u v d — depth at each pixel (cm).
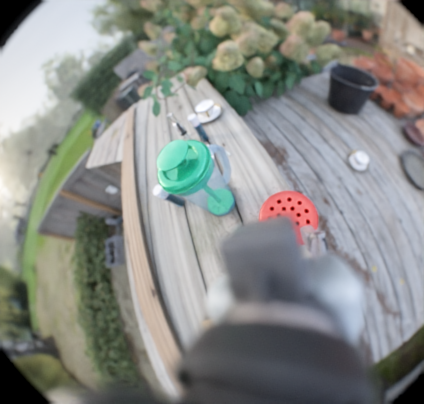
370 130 60.2
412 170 41.6
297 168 71.0
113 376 76.1
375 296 35.5
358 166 57.6
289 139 78.8
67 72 1091.0
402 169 45.7
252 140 43.2
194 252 36.9
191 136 54.7
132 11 405.6
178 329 30.0
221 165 43.8
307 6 240.9
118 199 192.7
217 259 34.0
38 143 1057.6
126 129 81.9
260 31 45.9
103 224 212.7
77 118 1701.7
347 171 60.1
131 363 111.5
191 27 74.9
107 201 186.1
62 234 195.5
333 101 70.0
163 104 79.5
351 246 48.8
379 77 52.0
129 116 91.4
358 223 50.6
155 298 33.0
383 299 33.0
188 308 31.6
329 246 52.9
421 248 29.8
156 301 32.6
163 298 34.8
